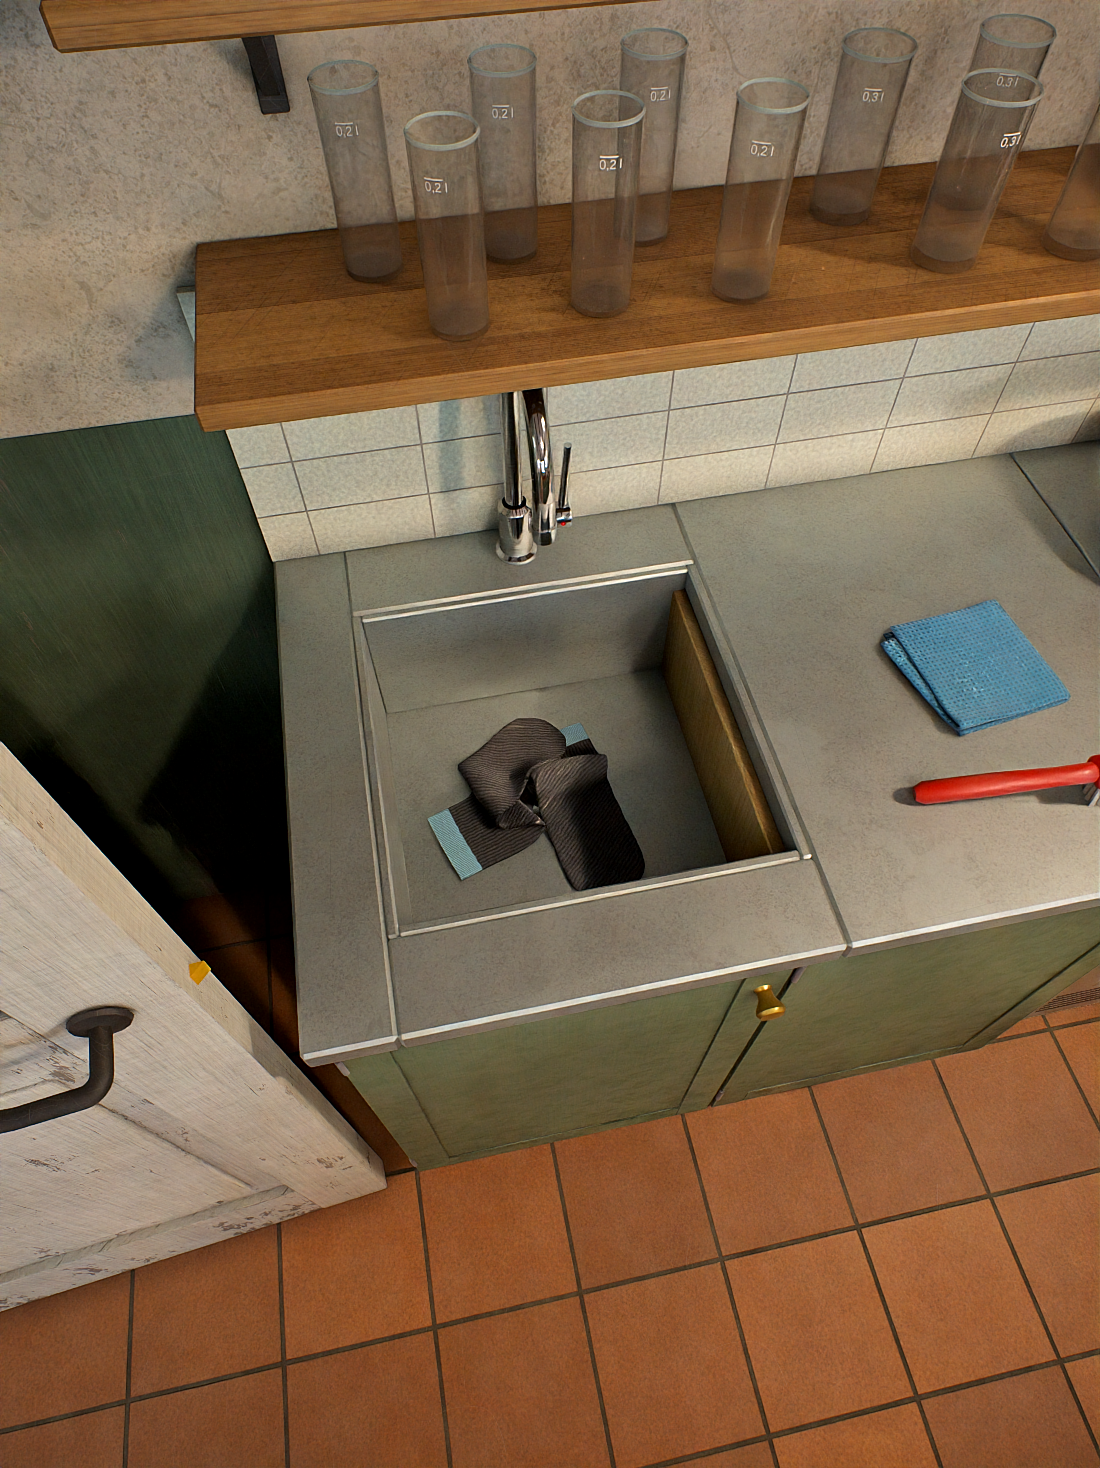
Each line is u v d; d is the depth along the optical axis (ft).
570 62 2.625
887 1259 5.032
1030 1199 5.190
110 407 3.206
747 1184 5.241
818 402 3.762
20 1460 4.582
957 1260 5.028
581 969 2.899
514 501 3.637
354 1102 5.500
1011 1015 4.707
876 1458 4.562
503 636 3.954
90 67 2.416
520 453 3.468
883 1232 5.104
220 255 2.772
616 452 3.765
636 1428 4.633
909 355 3.660
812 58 2.743
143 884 5.939
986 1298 4.930
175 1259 5.056
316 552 3.883
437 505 3.805
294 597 3.770
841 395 3.756
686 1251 5.059
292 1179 4.374
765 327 2.552
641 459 3.822
